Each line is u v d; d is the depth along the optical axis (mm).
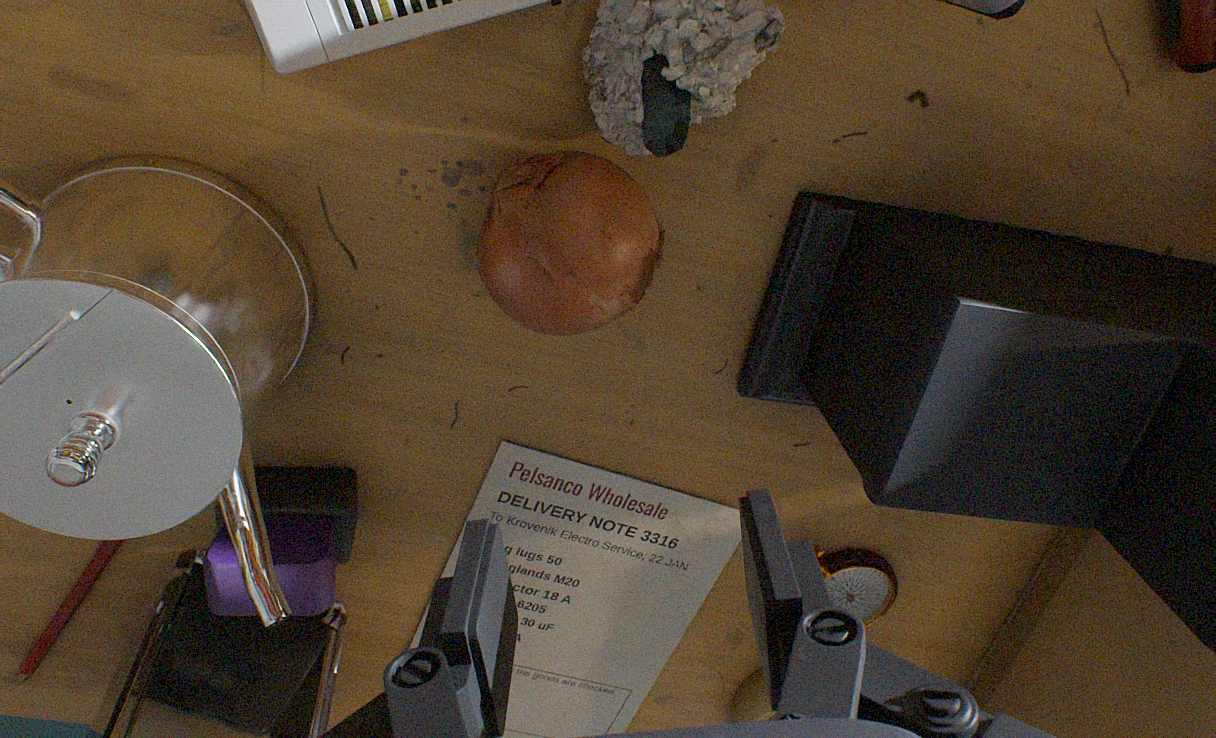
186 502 329
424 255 403
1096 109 406
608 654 532
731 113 388
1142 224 437
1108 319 328
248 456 362
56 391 302
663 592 513
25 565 458
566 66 371
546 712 549
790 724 139
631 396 451
